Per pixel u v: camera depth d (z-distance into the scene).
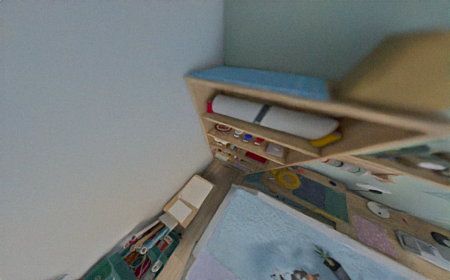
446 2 0.195
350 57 0.304
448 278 0.610
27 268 0.316
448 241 0.702
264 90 0.272
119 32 0.196
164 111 0.387
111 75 0.221
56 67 0.166
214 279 0.590
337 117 0.439
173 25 0.257
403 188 0.640
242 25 0.355
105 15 0.174
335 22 0.267
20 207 0.226
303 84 0.287
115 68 0.220
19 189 0.210
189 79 0.357
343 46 0.293
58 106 0.190
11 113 0.159
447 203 0.581
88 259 0.548
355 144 0.298
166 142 0.504
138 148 0.390
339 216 0.720
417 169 0.394
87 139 0.251
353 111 0.208
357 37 0.270
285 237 0.721
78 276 0.565
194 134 0.695
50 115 0.188
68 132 0.219
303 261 0.644
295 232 0.741
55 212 0.288
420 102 0.173
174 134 0.518
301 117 0.379
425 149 0.330
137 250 0.825
